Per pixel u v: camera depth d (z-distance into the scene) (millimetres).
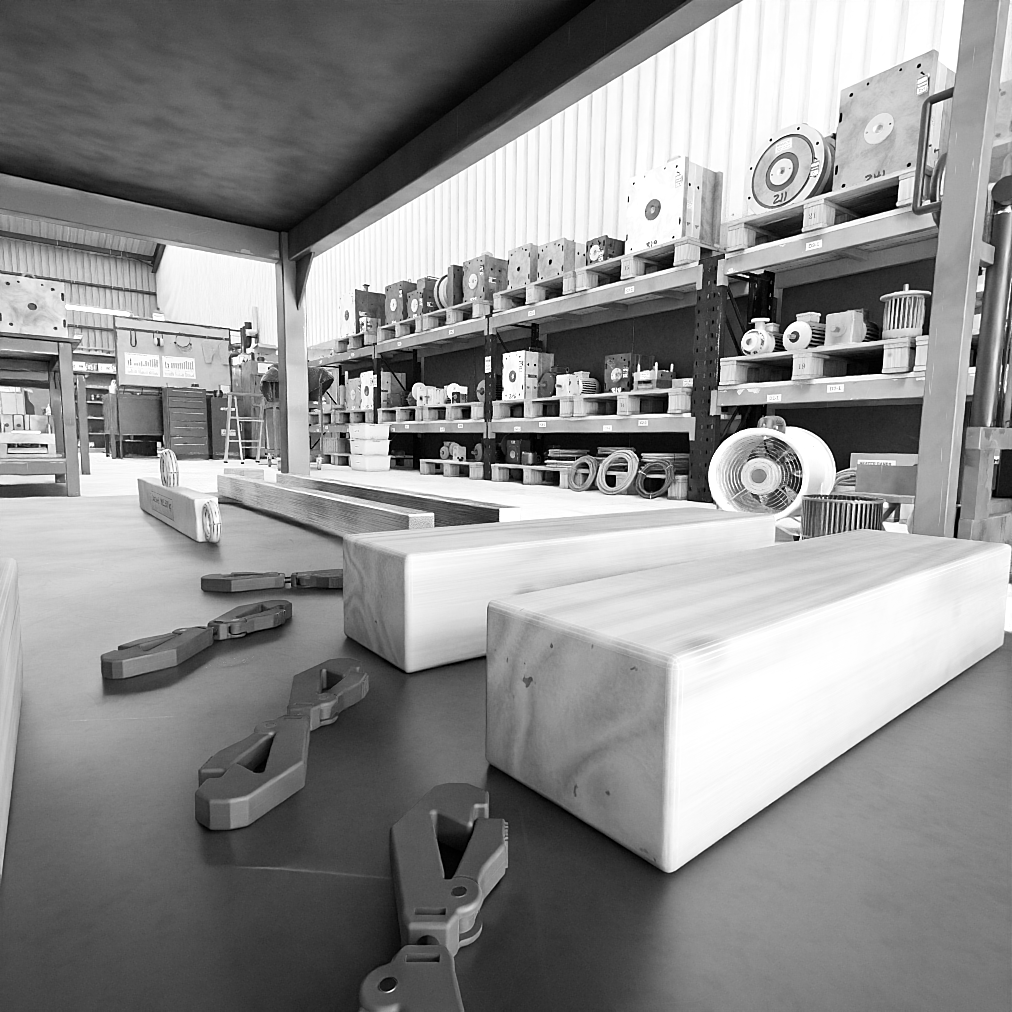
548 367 5453
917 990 179
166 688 376
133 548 832
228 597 587
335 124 1091
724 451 2485
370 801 262
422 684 385
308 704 326
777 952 190
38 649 444
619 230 5283
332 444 8513
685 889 214
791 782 271
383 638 421
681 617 260
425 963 168
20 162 1287
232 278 14380
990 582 440
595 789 240
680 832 219
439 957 171
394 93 991
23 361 4582
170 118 1088
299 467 1728
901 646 342
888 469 1942
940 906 211
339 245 9749
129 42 886
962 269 1728
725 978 180
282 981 177
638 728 223
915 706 366
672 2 692
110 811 255
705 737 225
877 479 1968
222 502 1400
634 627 245
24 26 863
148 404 9492
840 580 335
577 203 5654
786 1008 172
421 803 238
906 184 2931
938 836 247
